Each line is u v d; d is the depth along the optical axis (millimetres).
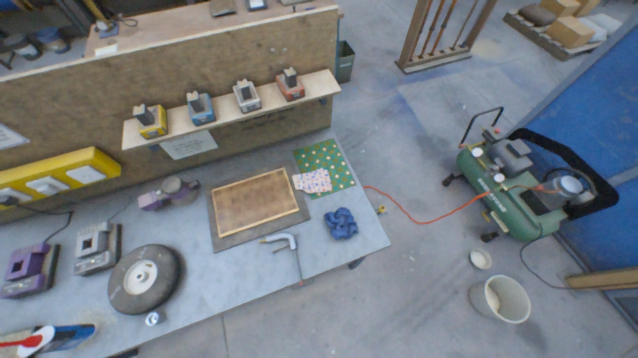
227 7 1974
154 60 731
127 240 1025
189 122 851
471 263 1789
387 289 1714
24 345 673
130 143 807
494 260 1801
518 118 2521
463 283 1725
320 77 963
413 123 2506
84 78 702
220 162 1223
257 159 1229
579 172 1354
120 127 877
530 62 2995
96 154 894
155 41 1792
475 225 1941
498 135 1656
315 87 933
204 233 1036
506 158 1562
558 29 2970
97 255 934
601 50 1291
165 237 1030
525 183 1612
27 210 1048
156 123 789
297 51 877
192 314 881
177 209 1095
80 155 874
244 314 1649
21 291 873
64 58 3204
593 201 1341
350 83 2838
